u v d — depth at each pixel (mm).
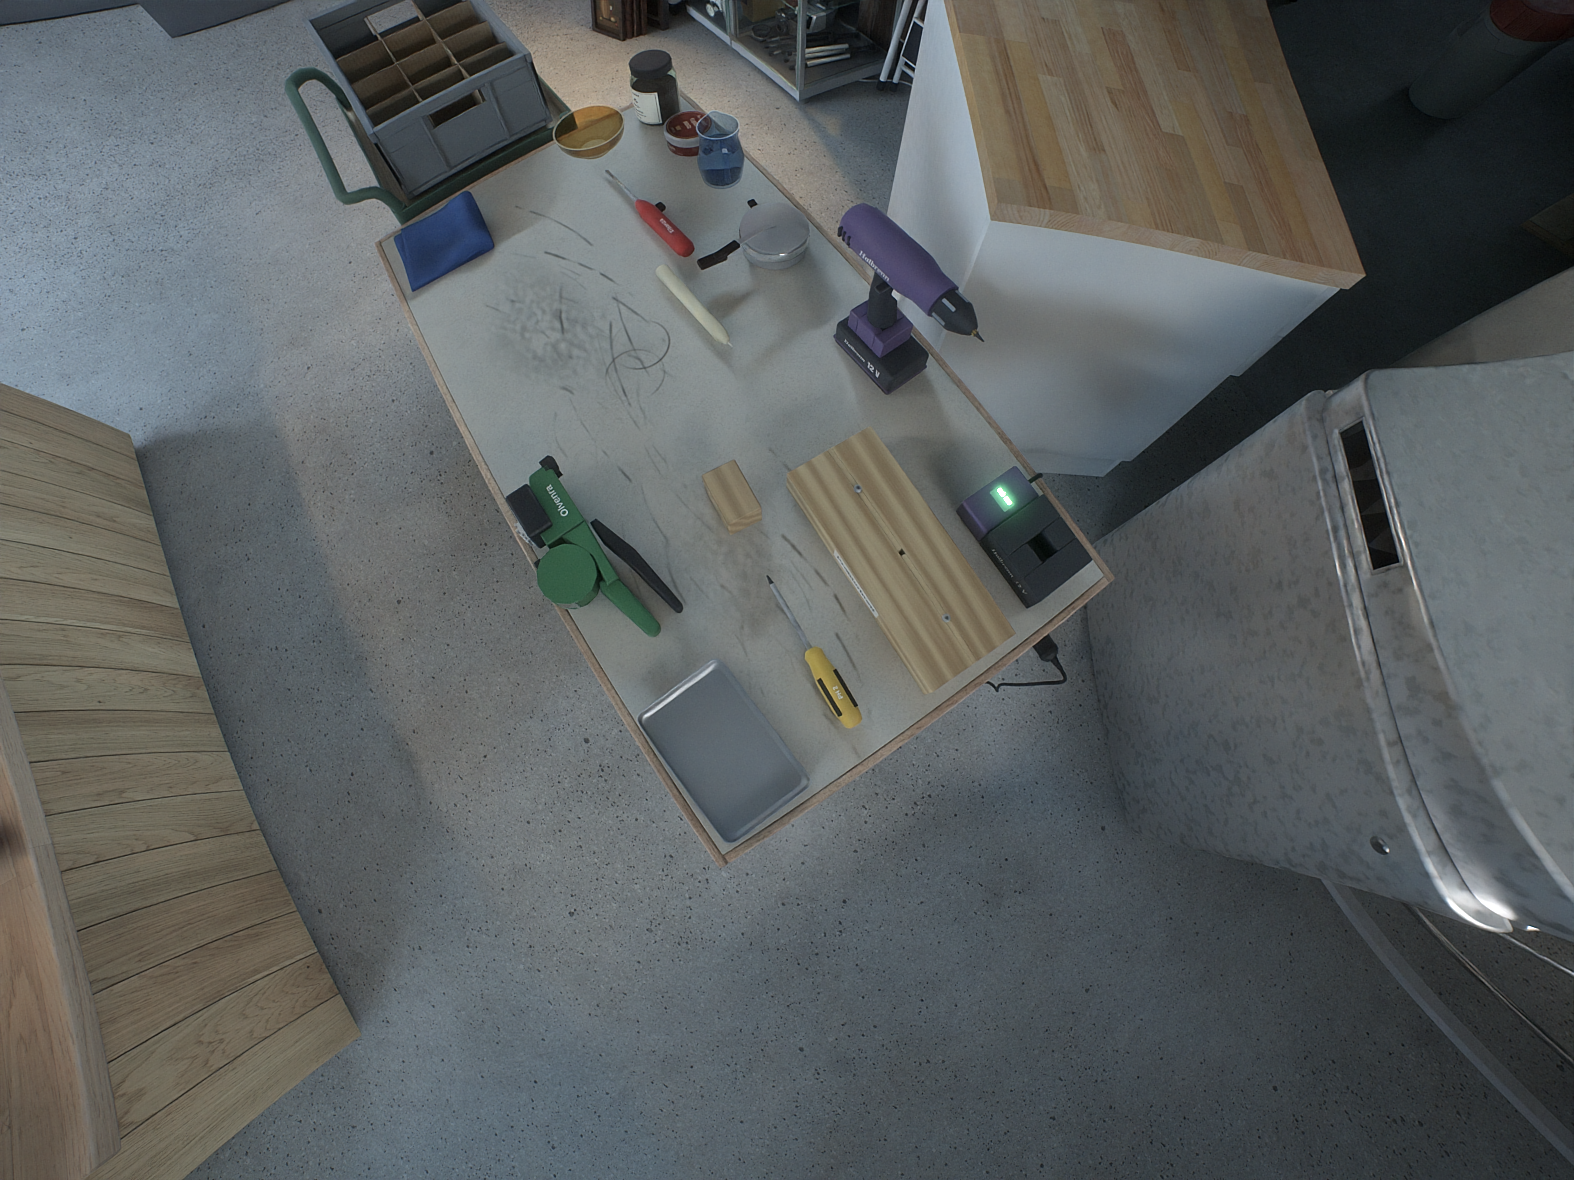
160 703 1311
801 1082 1321
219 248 1911
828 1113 1300
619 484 831
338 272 1868
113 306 1847
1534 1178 1280
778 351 881
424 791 1478
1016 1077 1320
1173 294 941
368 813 1458
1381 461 681
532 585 1612
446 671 1554
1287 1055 1320
